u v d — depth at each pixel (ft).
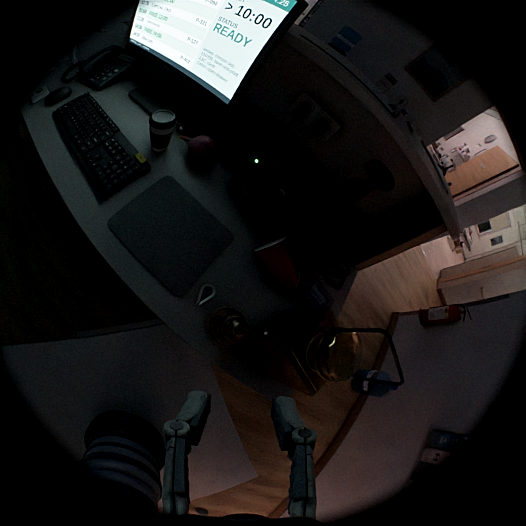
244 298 1.471
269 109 2.052
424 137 5.283
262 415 3.418
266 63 1.592
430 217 1.505
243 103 2.115
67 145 1.077
